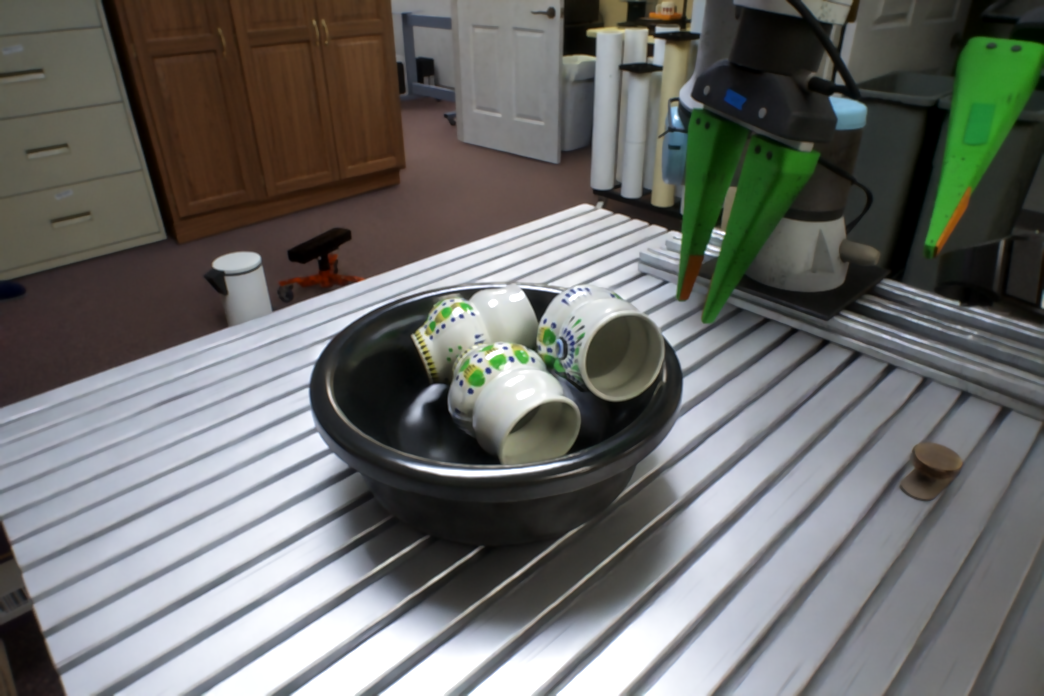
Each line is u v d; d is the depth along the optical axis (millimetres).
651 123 3384
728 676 419
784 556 495
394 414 588
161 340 2507
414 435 566
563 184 4123
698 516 532
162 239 3363
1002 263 268
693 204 456
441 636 446
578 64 4468
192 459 600
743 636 437
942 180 298
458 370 522
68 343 2495
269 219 3638
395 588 474
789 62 369
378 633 442
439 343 571
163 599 466
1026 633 434
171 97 3041
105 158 3057
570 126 4700
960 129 306
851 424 632
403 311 628
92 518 534
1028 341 721
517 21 4242
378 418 565
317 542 511
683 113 737
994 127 300
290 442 623
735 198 414
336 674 417
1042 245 264
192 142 3176
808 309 756
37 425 641
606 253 992
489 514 461
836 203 763
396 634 442
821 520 526
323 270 2766
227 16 3087
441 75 6616
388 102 3803
